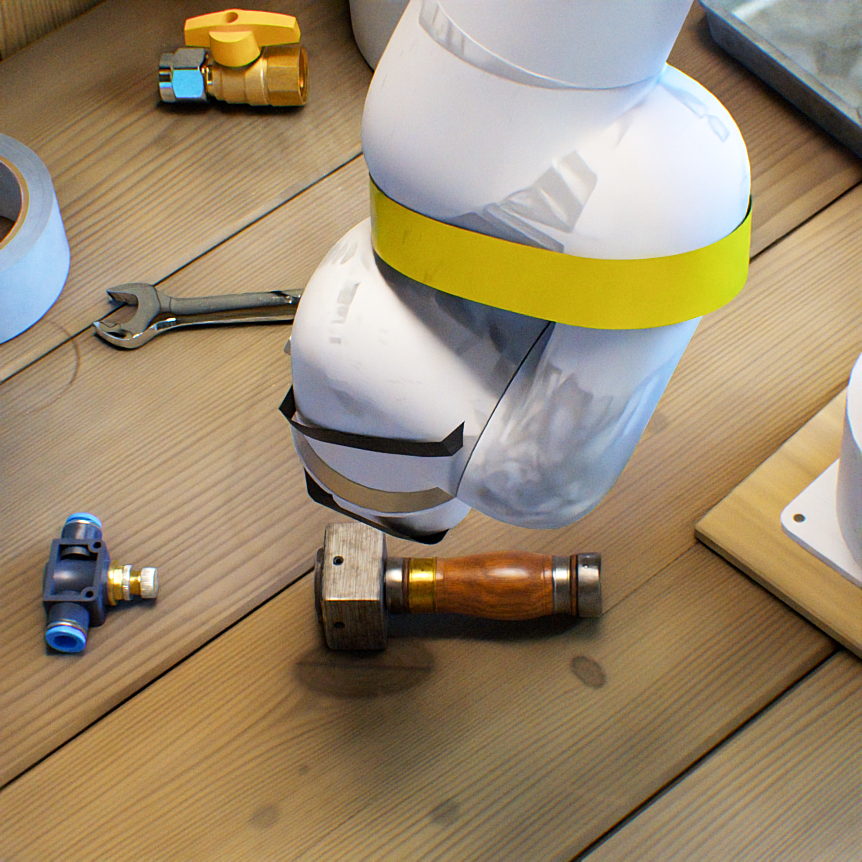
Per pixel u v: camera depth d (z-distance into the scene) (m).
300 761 1.067
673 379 1.182
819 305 1.205
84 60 1.341
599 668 1.087
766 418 1.165
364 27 1.301
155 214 1.269
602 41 0.737
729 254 0.780
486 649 1.096
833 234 1.232
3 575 1.137
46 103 1.323
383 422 0.835
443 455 0.831
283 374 1.199
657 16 0.739
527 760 1.061
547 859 1.031
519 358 0.826
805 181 1.255
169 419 1.186
